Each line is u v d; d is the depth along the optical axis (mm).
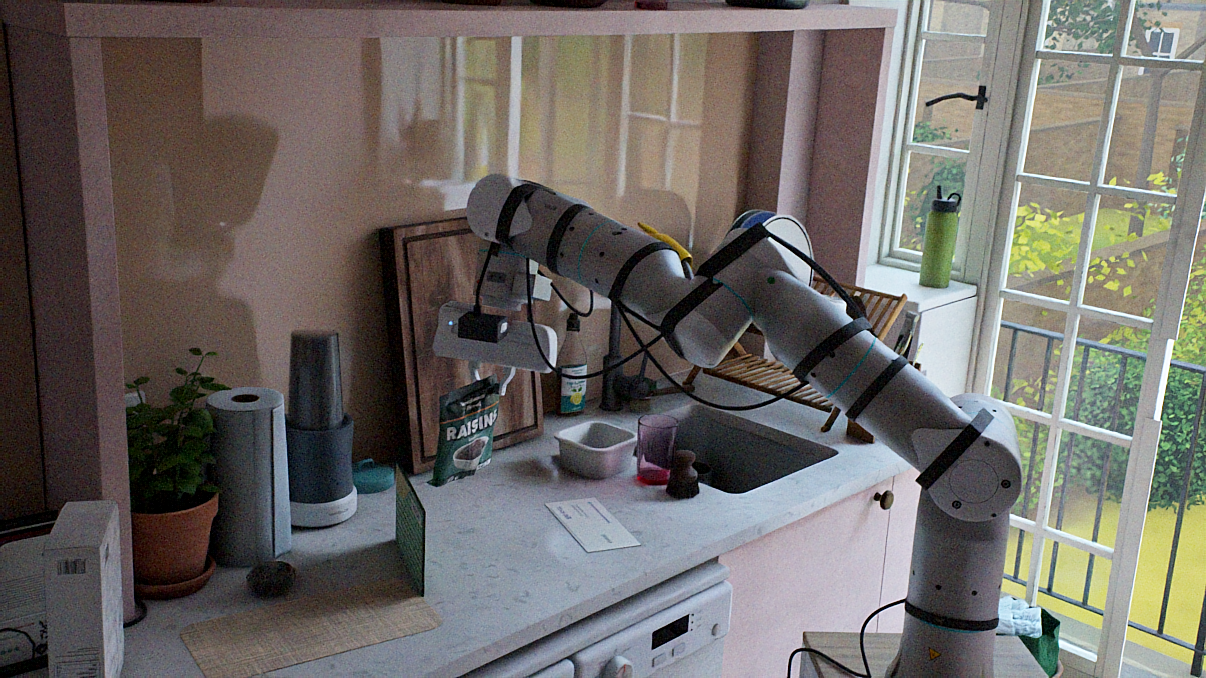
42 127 1798
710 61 3018
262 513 2116
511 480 2514
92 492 1899
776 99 3126
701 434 3007
